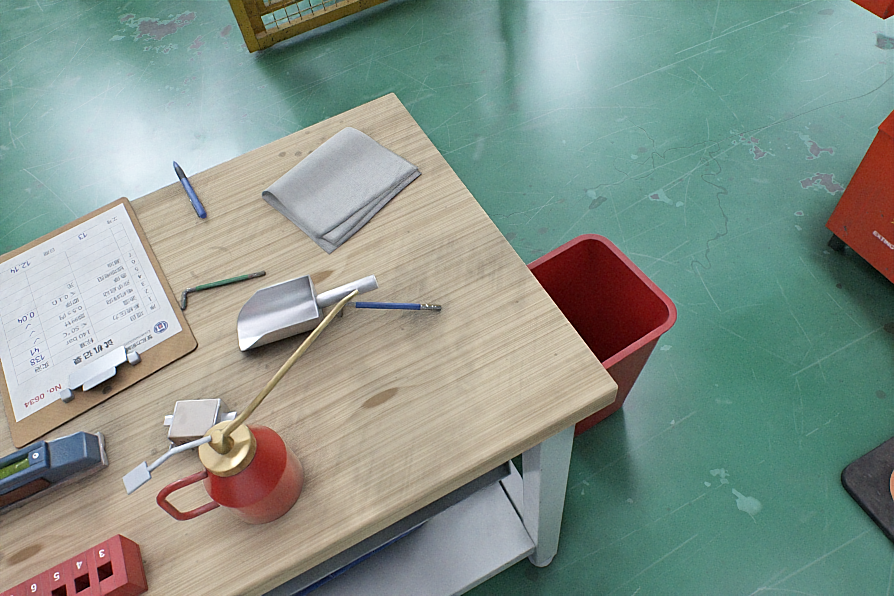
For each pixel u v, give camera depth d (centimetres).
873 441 143.8
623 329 142.0
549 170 202.0
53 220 212.6
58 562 64.6
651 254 179.5
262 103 236.4
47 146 235.5
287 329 73.9
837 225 167.5
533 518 108.0
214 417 69.0
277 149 97.0
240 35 263.9
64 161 229.5
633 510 140.8
